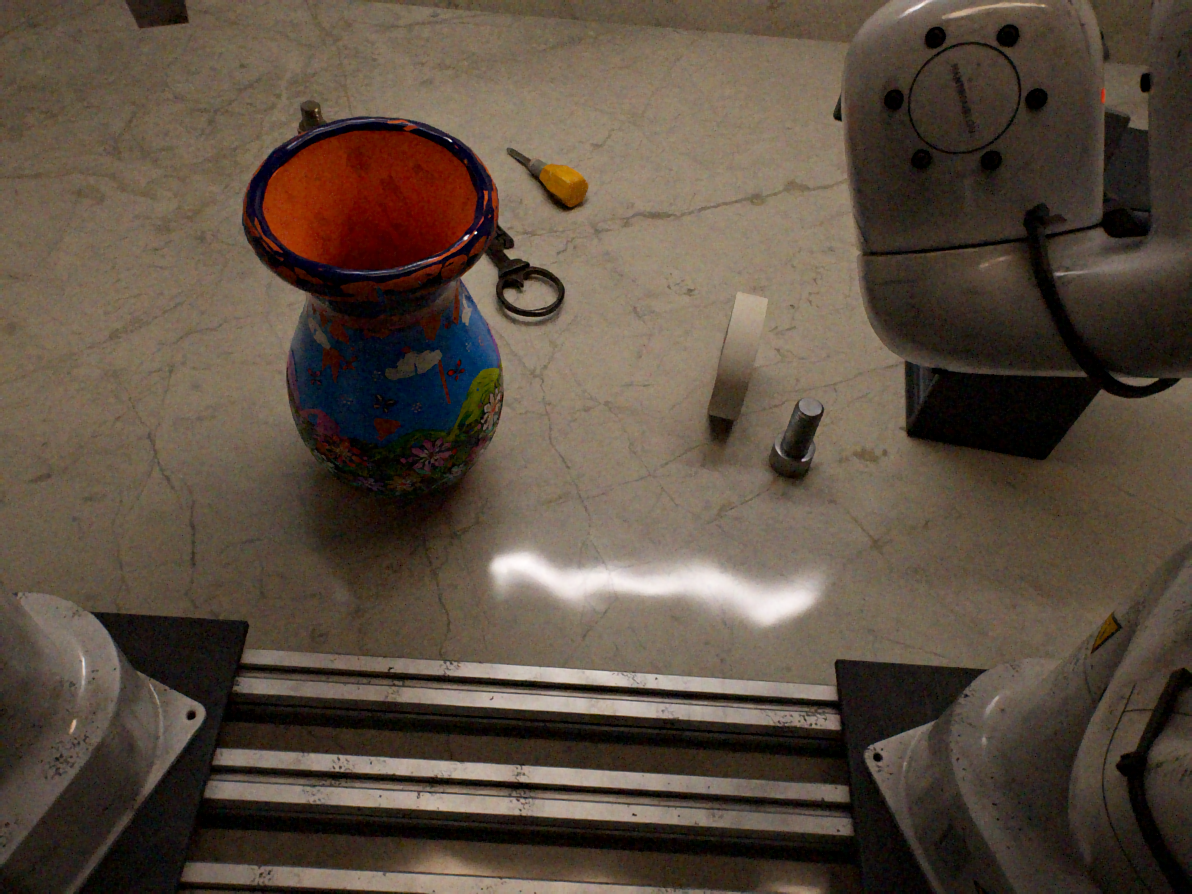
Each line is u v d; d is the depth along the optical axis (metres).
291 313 0.799
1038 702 0.465
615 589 0.671
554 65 1.027
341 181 0.574
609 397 0.770
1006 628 0.674
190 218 0.855
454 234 0.565
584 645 0.645
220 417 0.733
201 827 0.563
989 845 0.477
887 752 0.573
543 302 0.825
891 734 0.585
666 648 0.648
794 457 0.722
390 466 0.614
